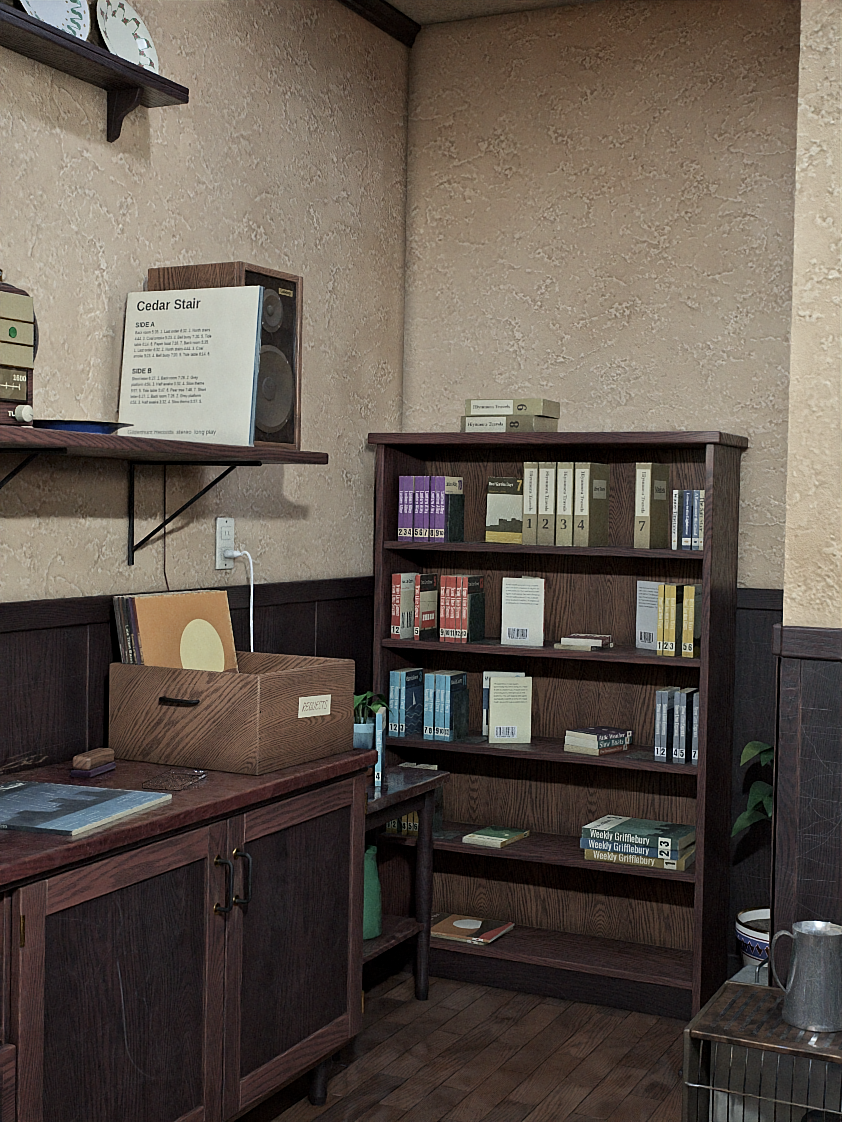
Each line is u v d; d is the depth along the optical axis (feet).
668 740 12.085
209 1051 8.493
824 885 8.356
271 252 11.727
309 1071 10.079
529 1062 10.964
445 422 13.732
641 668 12.860
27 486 9.224
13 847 7.131
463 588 12.791
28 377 7.871
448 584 12.852
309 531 12.412
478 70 13.510
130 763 9.466
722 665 12.140
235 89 11.191
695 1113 7.756
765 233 12.418
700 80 12.628
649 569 12.808
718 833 12.196
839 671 8.293
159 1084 8.098
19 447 8.111
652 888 12.862
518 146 13.357
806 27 8.316
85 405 9.708
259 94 11.496
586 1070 10.831
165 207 10.435
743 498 12.547
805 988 7.656
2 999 7.004
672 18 12.721
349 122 12.811
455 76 13.610
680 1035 11.594
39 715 9.362
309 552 12.424
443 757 13.703
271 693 9.229
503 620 12.741
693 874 11.862
